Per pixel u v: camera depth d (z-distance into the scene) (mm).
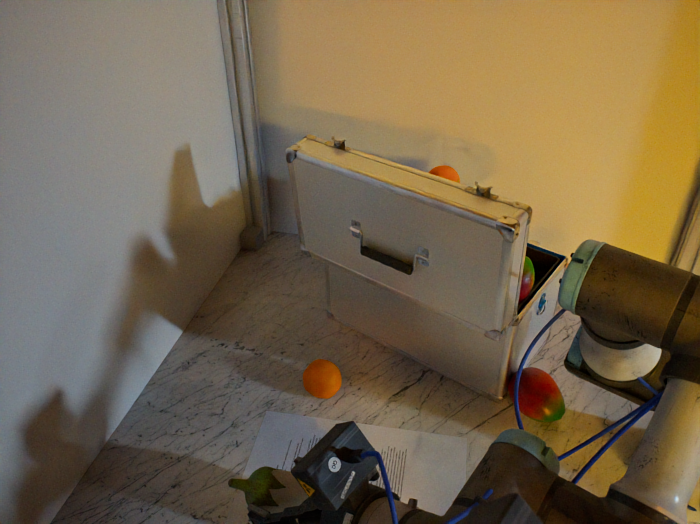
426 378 978
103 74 766
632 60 952
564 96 1009
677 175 1037
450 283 795
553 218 1141
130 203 862
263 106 1160
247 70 1086
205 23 999
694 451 498
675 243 1108
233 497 813
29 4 634
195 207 1054
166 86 911
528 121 1048
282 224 1309
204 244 1107
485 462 552
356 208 827
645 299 545
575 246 1162
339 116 1132
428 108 1080
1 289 651
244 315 1107
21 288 680
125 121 824
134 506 805
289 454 866
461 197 730
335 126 1146
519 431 566
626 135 1020
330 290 1056
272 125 1178
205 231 1104
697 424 502
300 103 1137
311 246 944
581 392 949
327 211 870
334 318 1086
